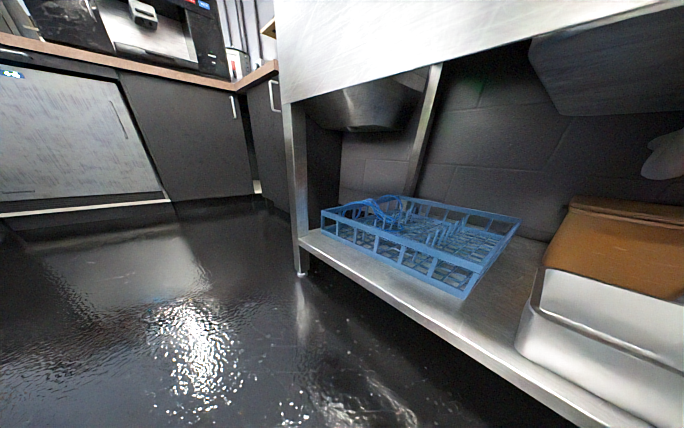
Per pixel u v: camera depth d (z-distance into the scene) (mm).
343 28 241
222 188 1293
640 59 188
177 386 345
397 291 363
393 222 621
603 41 163
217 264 706
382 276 405
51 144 825
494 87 600
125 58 855
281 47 335
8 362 370
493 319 309
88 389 335
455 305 335
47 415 302
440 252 347
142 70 863
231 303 533
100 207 997
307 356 404
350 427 303
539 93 540
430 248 358
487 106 625
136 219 1088
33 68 781
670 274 338
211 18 947
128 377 355
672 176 280
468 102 657
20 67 716
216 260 730
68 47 733
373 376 373
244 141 1254
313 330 463
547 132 551
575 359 211
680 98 291
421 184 863
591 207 370
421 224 701
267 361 392
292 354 407
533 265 473
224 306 522
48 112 789
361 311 525
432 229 676
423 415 321
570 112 402
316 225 1115
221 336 439
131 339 424
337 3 237
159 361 383
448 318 307
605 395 206
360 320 497
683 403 168
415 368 391
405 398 342
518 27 142
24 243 790
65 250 753
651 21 138
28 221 906
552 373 234
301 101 405
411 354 418
